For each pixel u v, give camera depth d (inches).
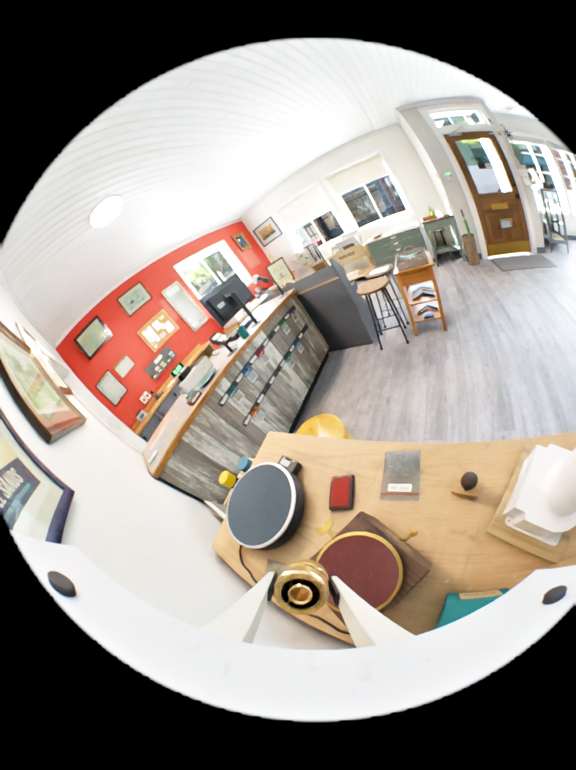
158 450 39.90
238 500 18.29
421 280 58.40
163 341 103.70
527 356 40.76
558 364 31.61
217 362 60.22
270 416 64.38
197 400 46.22
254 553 14.87
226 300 59.83
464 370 52.90
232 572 14.44
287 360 72.25
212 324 133.21
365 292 65.39
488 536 7.53
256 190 106.98
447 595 5.84
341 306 78.76
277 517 14.96
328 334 92.78
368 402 66.08
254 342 61.90
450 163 52.08
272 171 87.19
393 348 77.79
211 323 132.56
